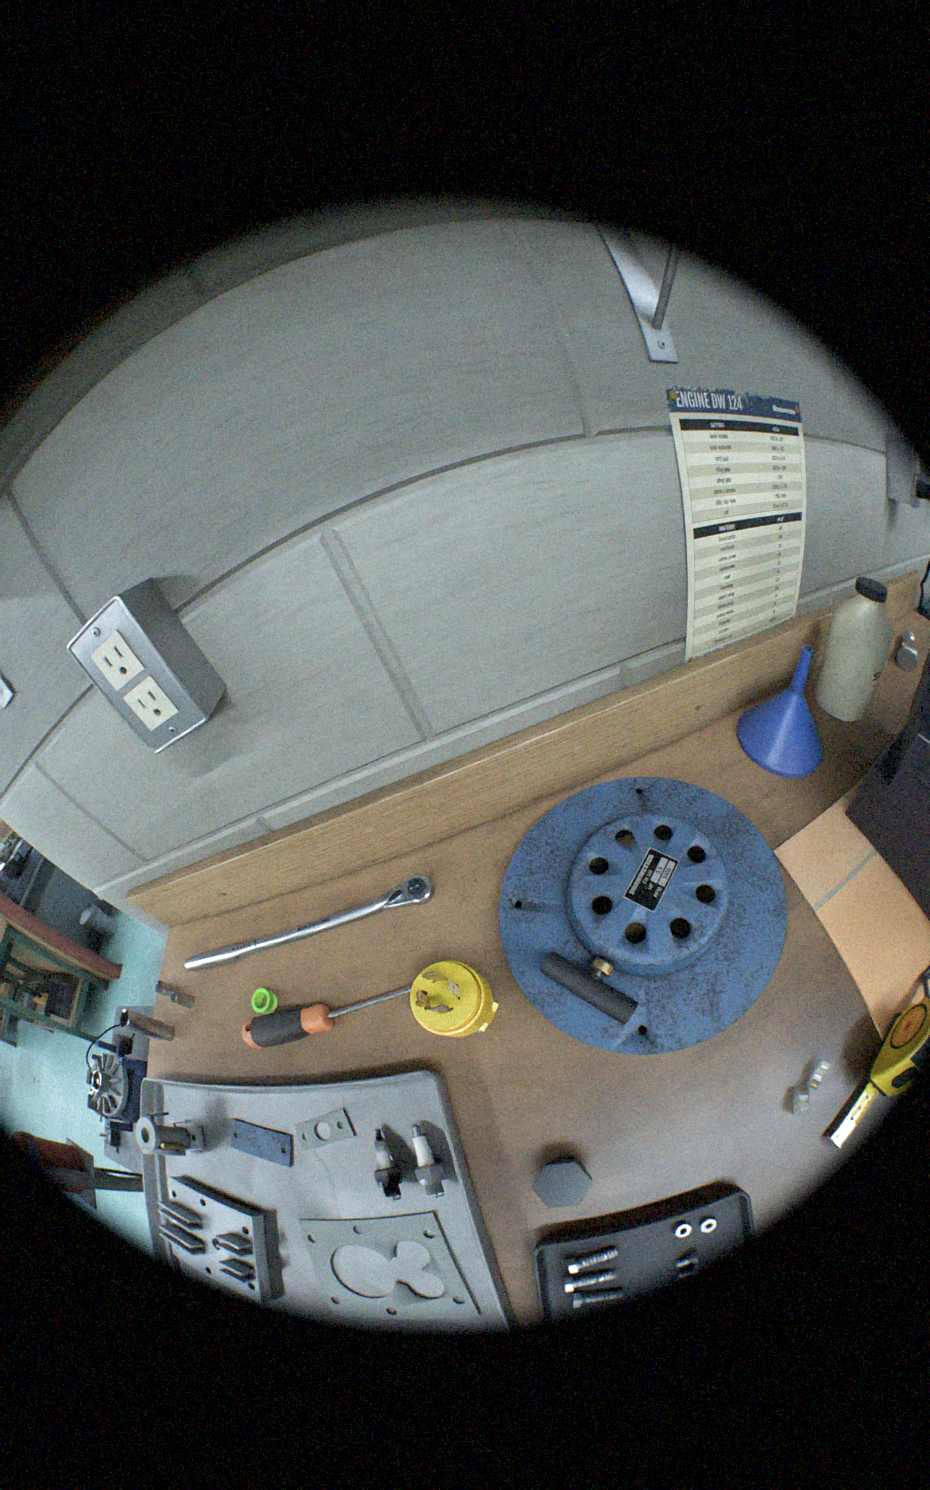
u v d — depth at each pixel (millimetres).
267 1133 204
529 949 253
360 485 187
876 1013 100
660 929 201
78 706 230
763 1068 135
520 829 371
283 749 307
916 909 119
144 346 78
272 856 366
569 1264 75
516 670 300
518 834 367
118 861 359
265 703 275
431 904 346
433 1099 211
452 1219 130
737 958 182
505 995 260
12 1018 1429
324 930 351
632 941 252
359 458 175
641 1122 151
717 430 166
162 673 192
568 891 261
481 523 217
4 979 1599
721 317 87
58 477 111
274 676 262
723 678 320
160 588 195
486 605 258
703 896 249
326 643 255
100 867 361
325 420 154
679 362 129
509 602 259
